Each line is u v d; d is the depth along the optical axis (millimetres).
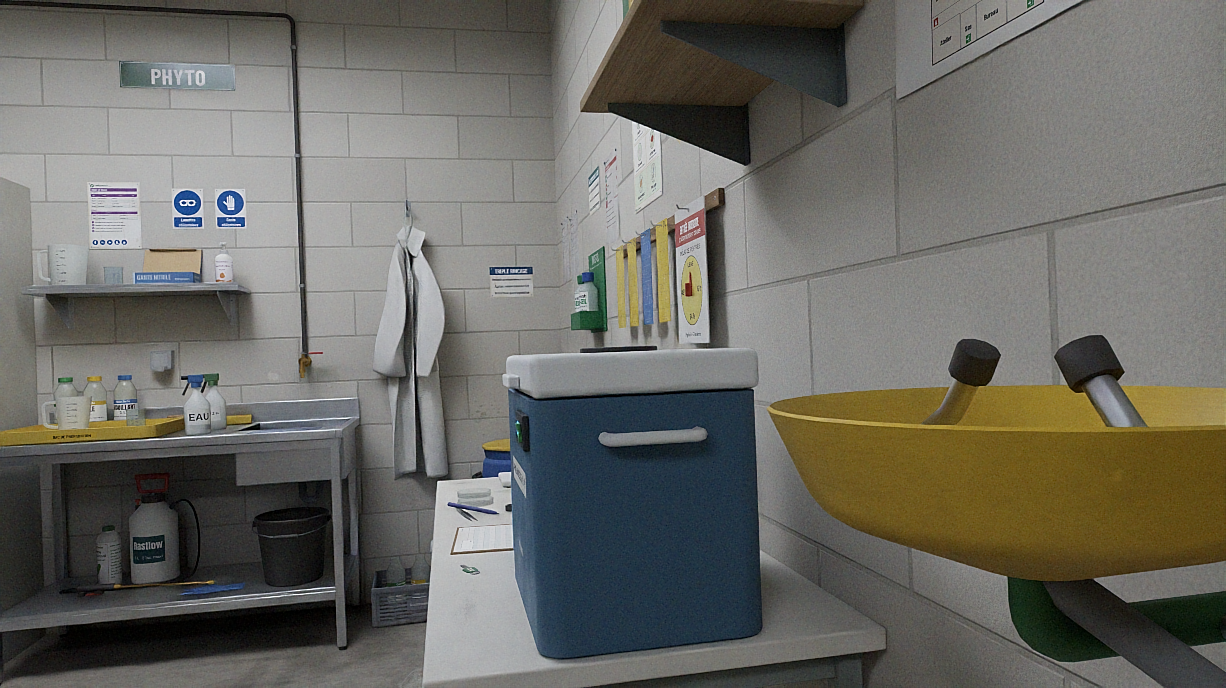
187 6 3611
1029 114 768
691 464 1011
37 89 3484
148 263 3536
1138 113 648
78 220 3512
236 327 3641
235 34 3651
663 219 2049
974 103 846
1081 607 397
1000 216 813
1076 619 401
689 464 1011
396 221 3790
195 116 3614
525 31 3924
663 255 1923
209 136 3625
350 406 3723
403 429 3766
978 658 872
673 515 1006
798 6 1044
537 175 3930
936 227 919
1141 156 647
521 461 1127
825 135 1174
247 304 3652
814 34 1117
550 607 979
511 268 3897
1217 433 285
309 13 3718
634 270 2221
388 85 3788
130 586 3203
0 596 2945
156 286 3374
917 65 938
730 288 1587
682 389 1013
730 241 1578
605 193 2752
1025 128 774
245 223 3650
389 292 3681
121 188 3546
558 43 3689
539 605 991
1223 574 591
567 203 3597
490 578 1344
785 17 1078
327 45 3733
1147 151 641
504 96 3900
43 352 3480
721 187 1617
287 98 3695
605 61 1239
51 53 3496
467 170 3861
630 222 2409
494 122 3889
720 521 1019
